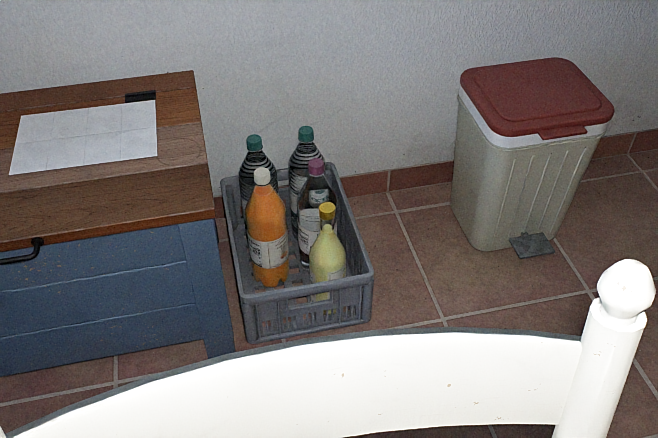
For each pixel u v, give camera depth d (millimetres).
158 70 1383
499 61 1567
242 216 1717
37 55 1302
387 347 376
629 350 365
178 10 1303
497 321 1473
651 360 1399
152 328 1289
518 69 1477
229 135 1539
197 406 373
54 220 1051
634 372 1378
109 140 1198
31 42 1281
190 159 1160
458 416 422
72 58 1322
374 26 1426
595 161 1872
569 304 1507
